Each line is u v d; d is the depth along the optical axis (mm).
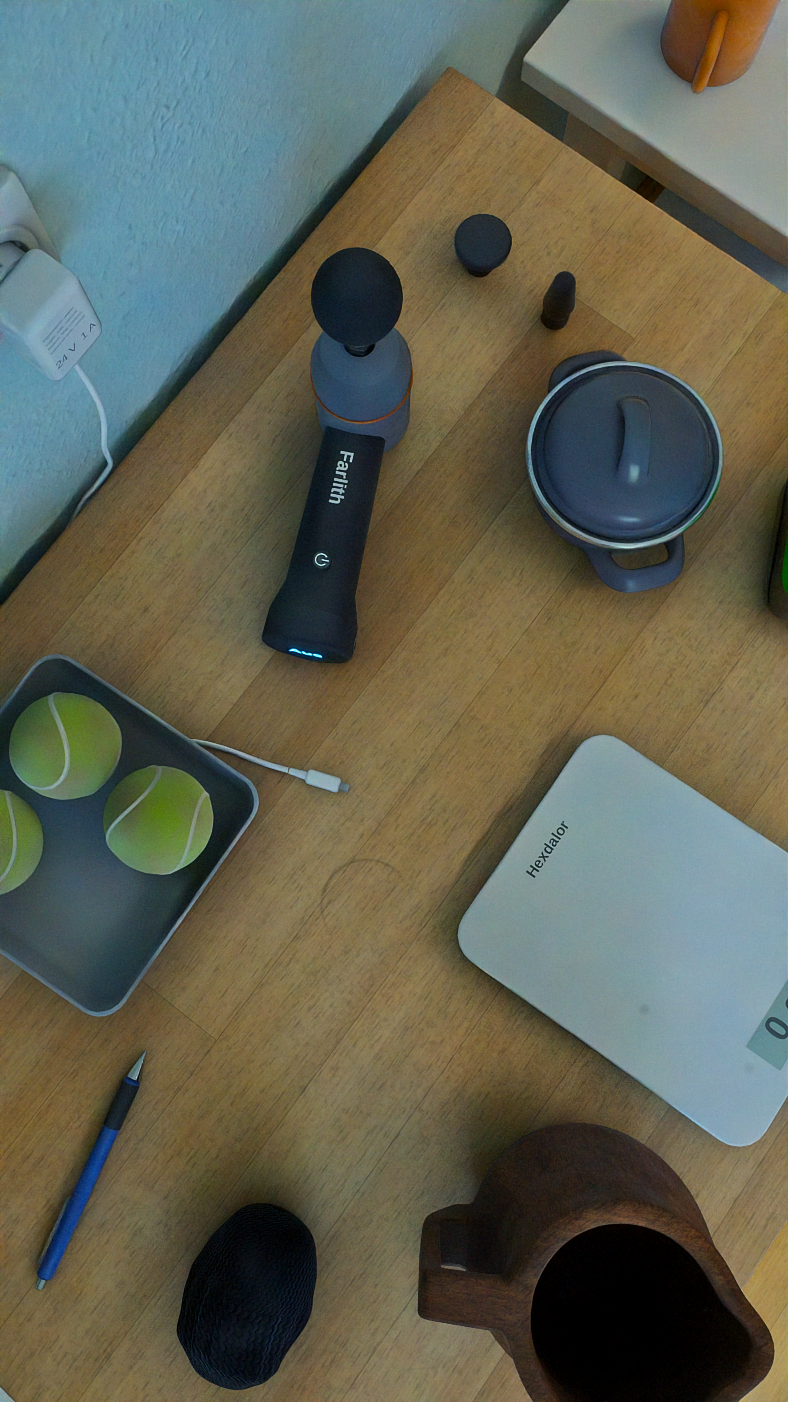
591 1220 520
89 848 715
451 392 772
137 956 705
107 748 676
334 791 719
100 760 672
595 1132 619
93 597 748
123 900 711
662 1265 646
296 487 761
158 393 784
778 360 776
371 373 659
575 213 794
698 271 787
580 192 797
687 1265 610
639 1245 670
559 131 1187
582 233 792
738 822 706
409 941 711
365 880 717
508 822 724
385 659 741
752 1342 509
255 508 758
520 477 762
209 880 687
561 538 755
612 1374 585
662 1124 693
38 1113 694
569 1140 611
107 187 591
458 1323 517
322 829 723
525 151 802
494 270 787
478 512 758
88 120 546
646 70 925
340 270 587
